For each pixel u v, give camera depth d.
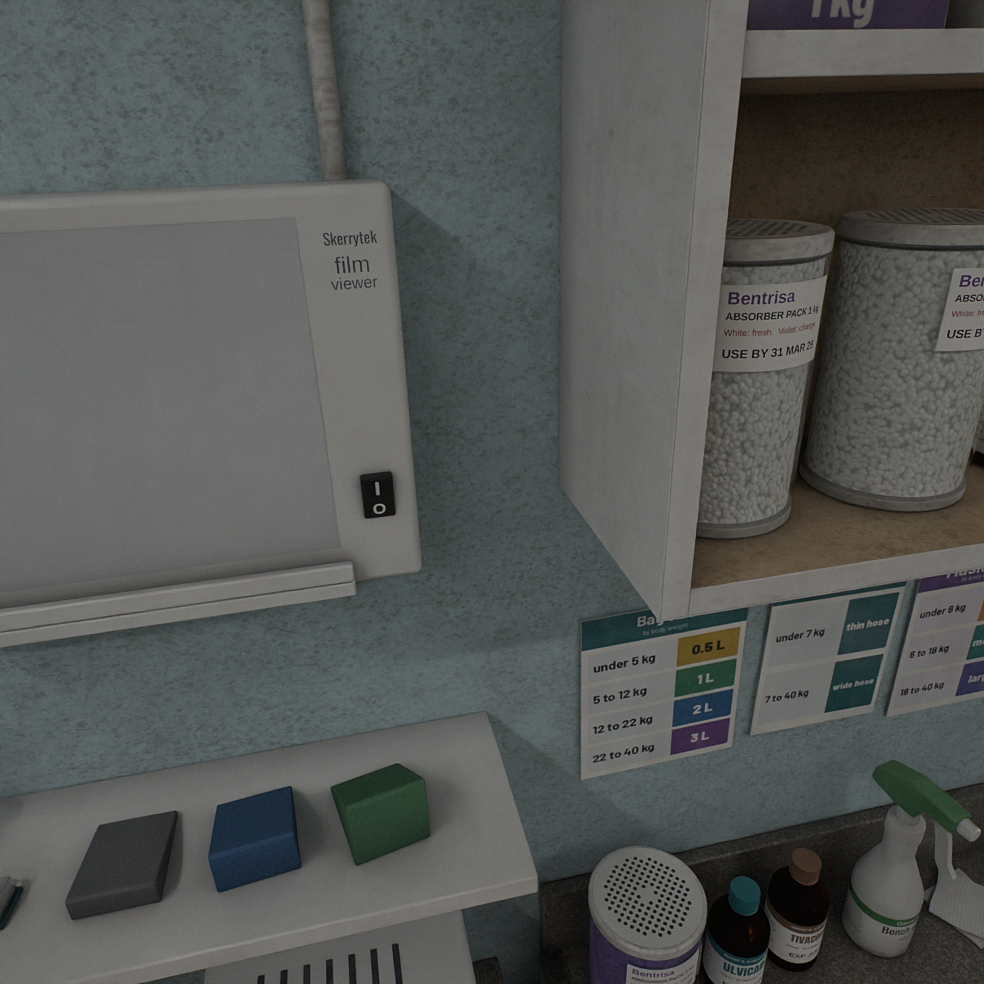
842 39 0.327
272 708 0.650
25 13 0.416
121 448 0.462
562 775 0.764
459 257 0.524
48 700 0.598
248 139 0.465
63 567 0.486
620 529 0.483
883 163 0.555
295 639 0.625
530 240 0.530
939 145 0.559
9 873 0.560
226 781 0.635
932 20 0.384
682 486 0.403
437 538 0.615
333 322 0.459
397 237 0.509
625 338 0.435
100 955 0.501
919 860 0.941
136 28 0.430
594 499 0.528
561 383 0.572
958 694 0.843
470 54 0.473
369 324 0.464
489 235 0.522
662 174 0.363
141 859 0.549
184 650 0.607
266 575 0.506
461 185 0.504
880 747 0.860
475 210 0.513
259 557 0.514
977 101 0.551
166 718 0.630
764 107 0.519
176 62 0.441
